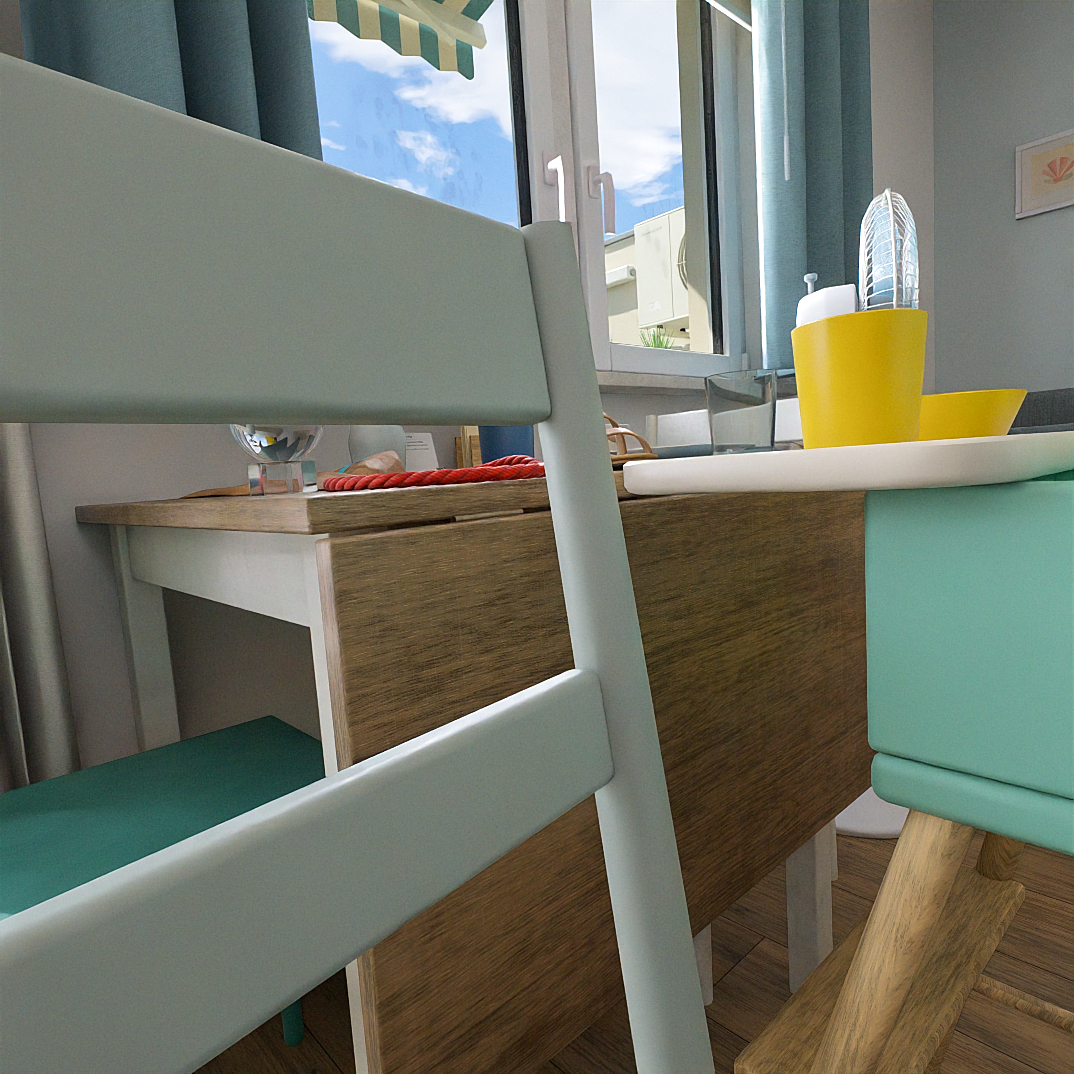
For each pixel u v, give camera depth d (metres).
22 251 0.139
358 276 0.202
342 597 0.386
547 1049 0.507
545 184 1.508
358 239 0.204
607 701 0.269
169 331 0.159
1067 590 0.318
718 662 0.640
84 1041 0.132
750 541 0.670
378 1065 0.417
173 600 1.007
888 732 0.385
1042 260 2.705
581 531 0.268
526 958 0.490
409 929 0.423
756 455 0.378
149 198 0.159
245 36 0.789
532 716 0.236
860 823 1.373
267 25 0.868
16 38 0.864
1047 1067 0.841
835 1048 0.409
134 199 0.157
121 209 0.154
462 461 1.278
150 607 0.910
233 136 0.177
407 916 0.190
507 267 0.254
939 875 0.379
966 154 2.845
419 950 0.428
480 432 0.995
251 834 0.161
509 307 0.253
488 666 0.457
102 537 0.945
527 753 0.232
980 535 0.340
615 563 0.269
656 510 0.571
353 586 0.390
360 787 0.183
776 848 0.725
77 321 0.145
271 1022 0.995
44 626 0.782
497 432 0.974
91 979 0.133
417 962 0.428
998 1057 0.859
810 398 0.413
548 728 0.241
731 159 1.981
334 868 0.174
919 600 0.365
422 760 0.199
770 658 0.703
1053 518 0.318
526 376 0.256
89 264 0.148
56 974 0.129
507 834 0.221
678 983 0.271
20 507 0.766
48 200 0.144
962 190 2.870
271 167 0.184
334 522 0.407
